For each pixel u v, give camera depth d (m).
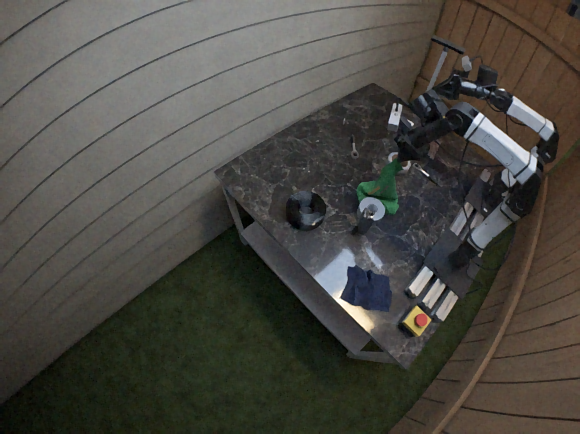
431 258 0.755
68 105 0.512
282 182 0.958
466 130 0.459
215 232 1.607
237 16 0.694
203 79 0.803
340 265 0.793
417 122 1.186
